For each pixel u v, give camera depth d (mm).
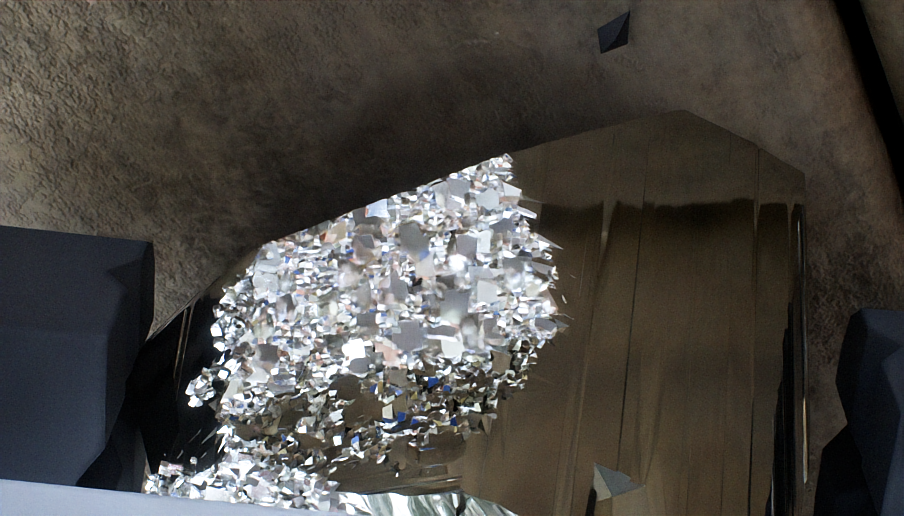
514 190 113
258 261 113
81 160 130
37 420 112
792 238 123
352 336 109
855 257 132
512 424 102
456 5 122
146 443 118
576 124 127
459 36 123
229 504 78
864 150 128
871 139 128
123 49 125
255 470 102
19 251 120
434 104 126
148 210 132
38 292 115
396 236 112
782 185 126
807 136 127
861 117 127
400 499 98
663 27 123
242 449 104
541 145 117
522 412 102
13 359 111
